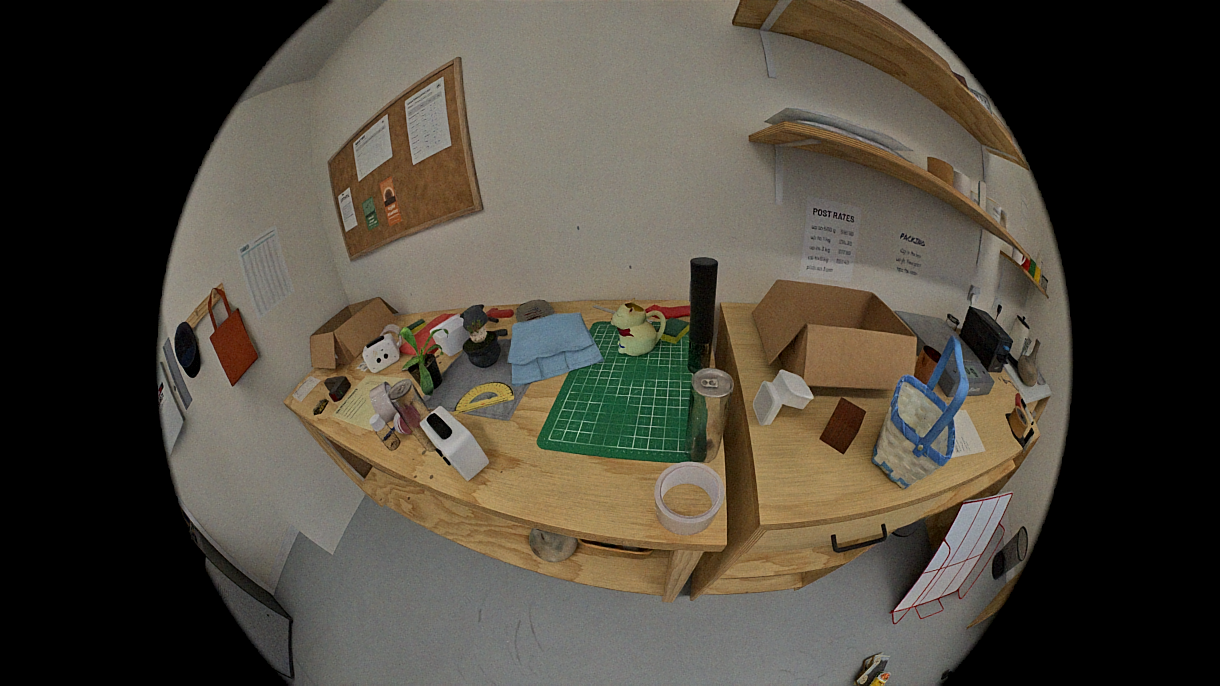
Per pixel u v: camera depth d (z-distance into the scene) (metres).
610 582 0.806
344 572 0.811
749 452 0.452
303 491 0.817
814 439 0.425
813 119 0.345
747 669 0.552
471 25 0.379
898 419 0.277
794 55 0.349
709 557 0.668
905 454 0.270
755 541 0.374
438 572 0.969
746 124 0.547
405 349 0.842
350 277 1.126
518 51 0.477
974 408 0.320
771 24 0.273
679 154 0.648
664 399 0.556
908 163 0.265
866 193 0.541
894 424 0.285
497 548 0.920
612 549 0.788
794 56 0.351
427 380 0.588
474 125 0.649
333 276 1.092
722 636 0.704
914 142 0.340
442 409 0.455
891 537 0.766
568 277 0.947
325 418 0.595
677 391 0.570
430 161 0.720
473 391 0.635
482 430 0.537
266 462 0.598
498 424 0.548
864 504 0.300
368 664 0.396
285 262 0.724
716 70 0.462
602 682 0.599
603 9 0.366
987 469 0.188
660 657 0.675
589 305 0.943
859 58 0.240
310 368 0.984
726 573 0.627
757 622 0.715
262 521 0.581
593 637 0.770
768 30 0.313
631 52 0.468
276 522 0.716
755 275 0.813
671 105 0.561
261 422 0.610
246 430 0.495
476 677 0.559
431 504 1.072
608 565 0.859
